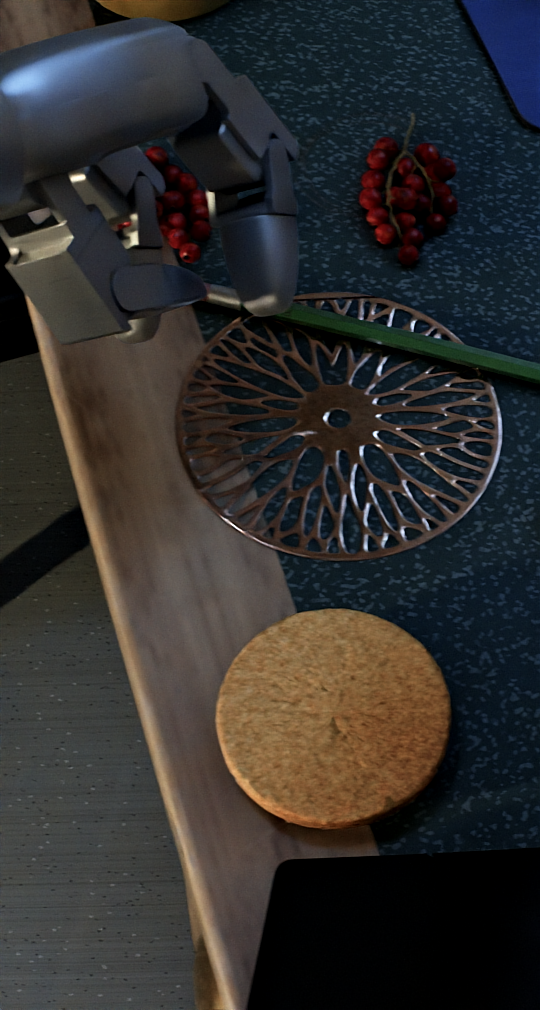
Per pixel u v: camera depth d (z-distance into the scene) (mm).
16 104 456
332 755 512
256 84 697
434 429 600
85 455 596
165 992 1236
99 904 1274
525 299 634
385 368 616
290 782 507
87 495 588
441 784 528
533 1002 424
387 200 649
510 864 452
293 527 578
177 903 1275
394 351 620
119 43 474
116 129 476
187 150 524
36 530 1457
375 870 476
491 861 456
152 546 575
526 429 601
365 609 562
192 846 517
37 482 1483
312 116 687
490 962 438
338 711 519
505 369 608
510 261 644
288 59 706
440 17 722
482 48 711
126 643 557
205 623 559
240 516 582
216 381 612
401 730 516
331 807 503
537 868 447
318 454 595
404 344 614
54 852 1297
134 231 564
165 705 543
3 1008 1228
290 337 623
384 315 629
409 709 519
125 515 582
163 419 604
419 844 517
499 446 596
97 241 500
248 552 574
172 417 605
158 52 486
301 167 671
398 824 520
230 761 511
